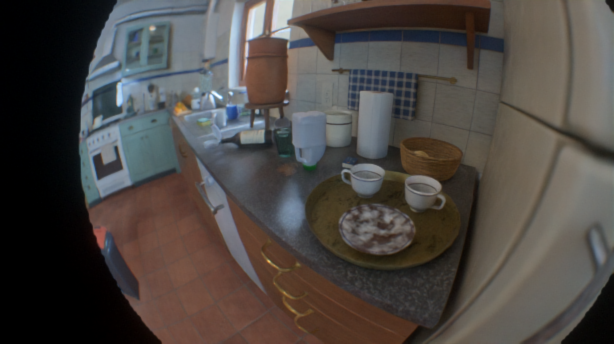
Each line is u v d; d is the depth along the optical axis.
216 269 0.921
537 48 0.166
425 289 0.234
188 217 1.291
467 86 0.632
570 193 0.075
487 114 0.616
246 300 0.785
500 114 0.480
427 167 0.549
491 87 0.584
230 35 1.470
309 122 0.524
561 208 0.081
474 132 0.657
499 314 0.109
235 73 1.651
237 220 0.536
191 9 1.666
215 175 0.489
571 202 0.073
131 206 1.029
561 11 0.080
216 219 0.864
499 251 0.178
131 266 0.468
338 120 0.753
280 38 0.798
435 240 0.337
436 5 0.415
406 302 0.214
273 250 0.419
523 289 0.095
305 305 0.453
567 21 0.079
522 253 0.115
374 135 0.681
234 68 1.624
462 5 0.374
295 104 1.124
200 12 1.949
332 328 0.420
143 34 1.107
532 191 0.144
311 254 0.295
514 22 0.296
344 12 0.562
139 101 1.513
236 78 1.677
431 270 0.270
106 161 0.814
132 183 1.268
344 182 0.534
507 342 0.101
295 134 0.540
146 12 1.031
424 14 0.505
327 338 0.508
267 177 0.523
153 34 1.376
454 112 0.682
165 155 1.725
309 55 0.984
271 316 0.733
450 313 0.237
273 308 0.788
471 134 0.665
